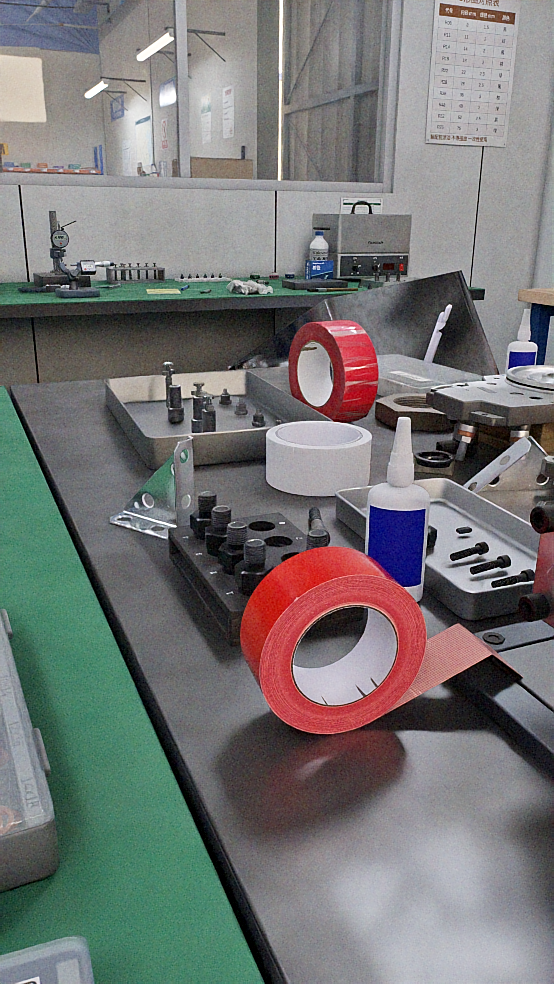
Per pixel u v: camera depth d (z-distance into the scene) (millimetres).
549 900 291
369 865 306
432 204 3364
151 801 338
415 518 489
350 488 661
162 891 293
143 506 646
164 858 308
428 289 2137
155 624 483
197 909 286
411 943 273
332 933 277
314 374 970
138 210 2898
